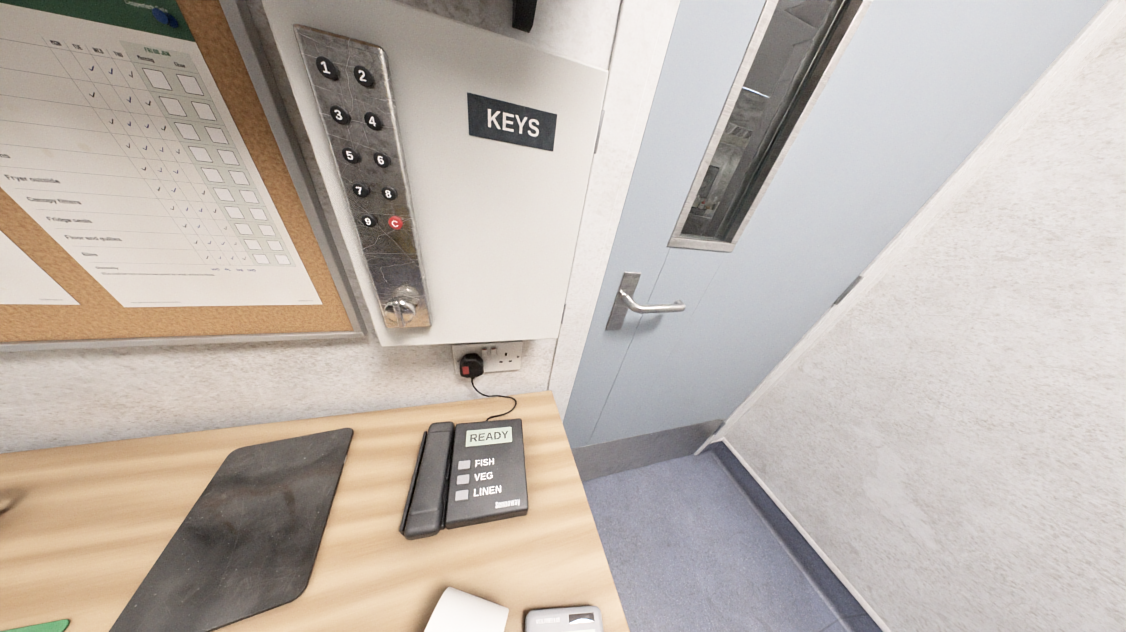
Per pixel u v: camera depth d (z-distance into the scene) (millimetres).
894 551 780
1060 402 542
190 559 309
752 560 1014
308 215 301
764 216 516
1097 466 509
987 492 628
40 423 380
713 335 729
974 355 639
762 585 952
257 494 372
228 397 438
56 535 313
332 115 200
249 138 256
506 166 269
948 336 675
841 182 517
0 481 346
